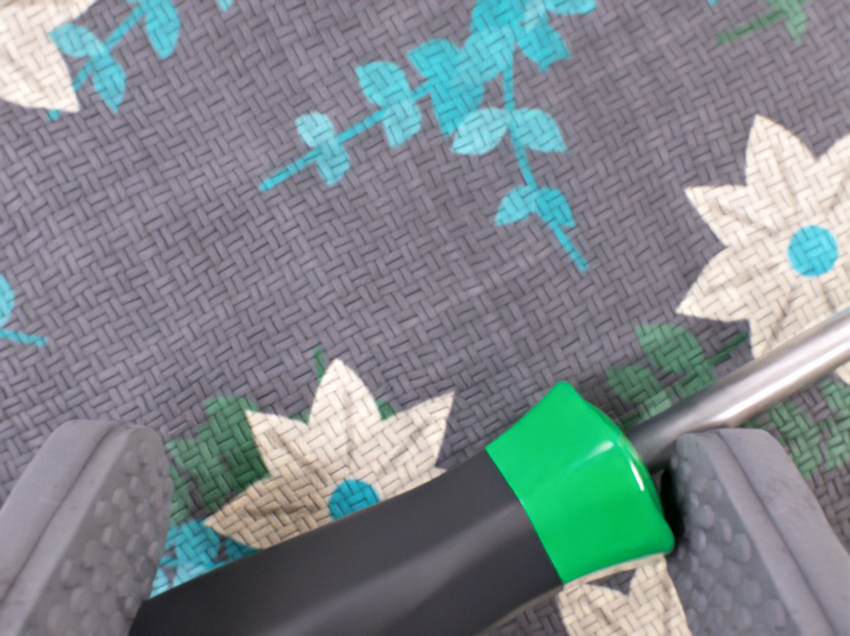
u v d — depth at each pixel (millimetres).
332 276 111
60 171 109
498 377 112
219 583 90
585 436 89
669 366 113
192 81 109
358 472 112
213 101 109
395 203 111
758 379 98
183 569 111
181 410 111
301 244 110
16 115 108
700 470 88
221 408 111
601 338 112
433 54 110
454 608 86
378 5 109
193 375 110
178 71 109
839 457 114
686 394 113
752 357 113
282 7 109
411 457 112
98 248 109
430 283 111
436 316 111
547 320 112
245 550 112
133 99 109
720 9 111
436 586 86
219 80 109
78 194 109
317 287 111
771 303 113
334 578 86
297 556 91
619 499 86
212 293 110
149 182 109
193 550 111
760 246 113
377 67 110
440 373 112
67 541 73
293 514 112
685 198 112
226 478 111
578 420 91
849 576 70
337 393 111
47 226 109
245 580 90
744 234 113
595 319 112
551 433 92
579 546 87
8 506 77
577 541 87
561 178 111
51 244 109
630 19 111
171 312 110
